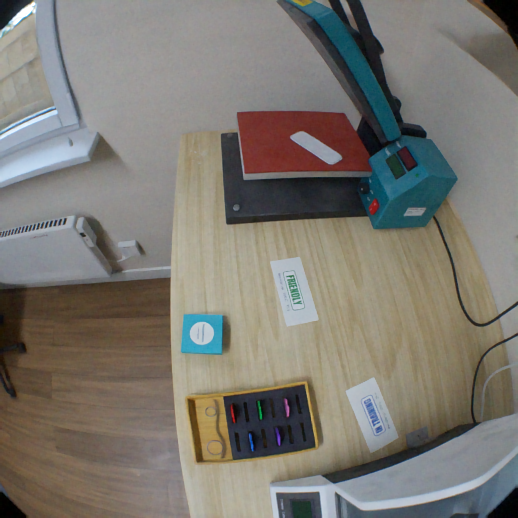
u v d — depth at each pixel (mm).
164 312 1465
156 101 703
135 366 1315
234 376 480
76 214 1043
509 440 168
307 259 598
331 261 597
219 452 407
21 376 1195
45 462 948
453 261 607
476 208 527
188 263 586
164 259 1428
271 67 657
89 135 732
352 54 333
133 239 1252
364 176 587
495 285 481
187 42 559
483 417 413
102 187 950
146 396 1244
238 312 539
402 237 634
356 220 652
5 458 844
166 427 1175
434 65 522
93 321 1415
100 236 1195
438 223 653
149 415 1198
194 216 644
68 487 897
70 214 1035
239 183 658
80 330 1383
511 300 426
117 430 1139
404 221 588
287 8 353
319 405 456
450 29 381
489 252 498
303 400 444
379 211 570
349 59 341
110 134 765
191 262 587
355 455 407
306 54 624
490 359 460
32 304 1430
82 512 816
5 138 642
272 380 478
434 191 503
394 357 497
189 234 620
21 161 696
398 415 440
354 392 465
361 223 649
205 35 549
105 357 1324
